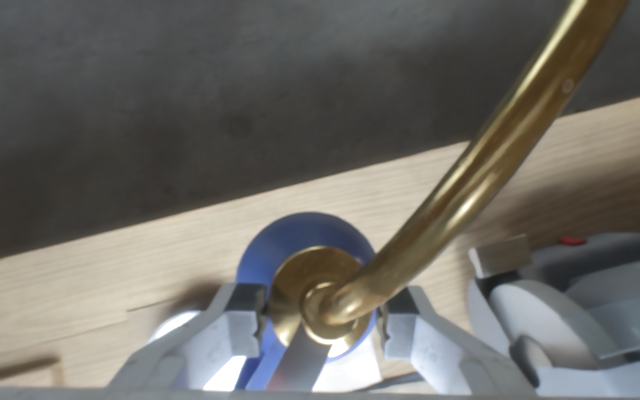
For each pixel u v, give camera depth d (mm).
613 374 186
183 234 398
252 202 401
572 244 366
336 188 403
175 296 394
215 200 1301
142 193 1299
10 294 392
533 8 1360
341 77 1335
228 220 400
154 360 64
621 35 1357
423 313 82
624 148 410
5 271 394
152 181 1303
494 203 404
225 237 399
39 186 1297
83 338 390
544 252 371
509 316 298
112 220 1292
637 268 275
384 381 390
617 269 286
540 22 1357
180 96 1324
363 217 402
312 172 1311
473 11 1357
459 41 1349
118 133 1312
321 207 402
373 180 404
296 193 403
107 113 1317
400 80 1336
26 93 1318
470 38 1350
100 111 1317
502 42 1350
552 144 409
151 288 394
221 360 83
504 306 303
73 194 1296
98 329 391
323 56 1339
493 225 404
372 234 401
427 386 386
